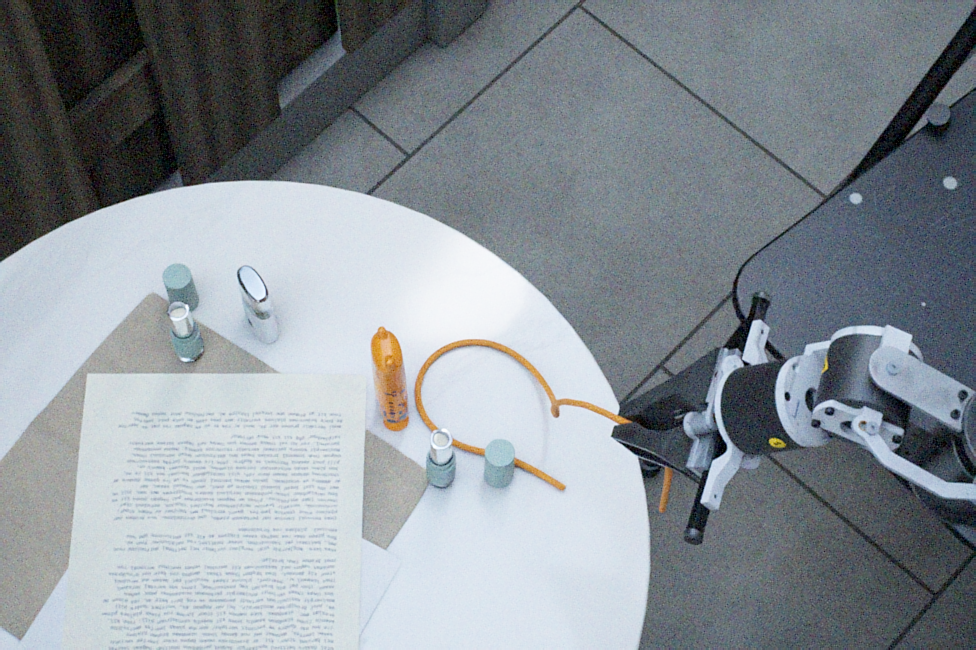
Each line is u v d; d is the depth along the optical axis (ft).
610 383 7.675
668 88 8.235
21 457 4.985
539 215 7.982
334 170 8.064
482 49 8.311
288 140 7.957
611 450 5.005
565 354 5.115
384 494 4.948
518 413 5.046
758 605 7.305
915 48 8.323
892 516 7.453
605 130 8.149
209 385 5.067
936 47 8.325
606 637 4.802
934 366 6.064
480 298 5.181
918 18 8.386
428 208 7.993
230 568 4.853
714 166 8.081
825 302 6.153
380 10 7.770
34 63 6.238
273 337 5.101
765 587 7.334
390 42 8.083
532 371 5.068
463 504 4.943
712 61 8.291
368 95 8.214
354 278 5.204
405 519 4.921
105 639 4.783
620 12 8.391
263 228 5.265
